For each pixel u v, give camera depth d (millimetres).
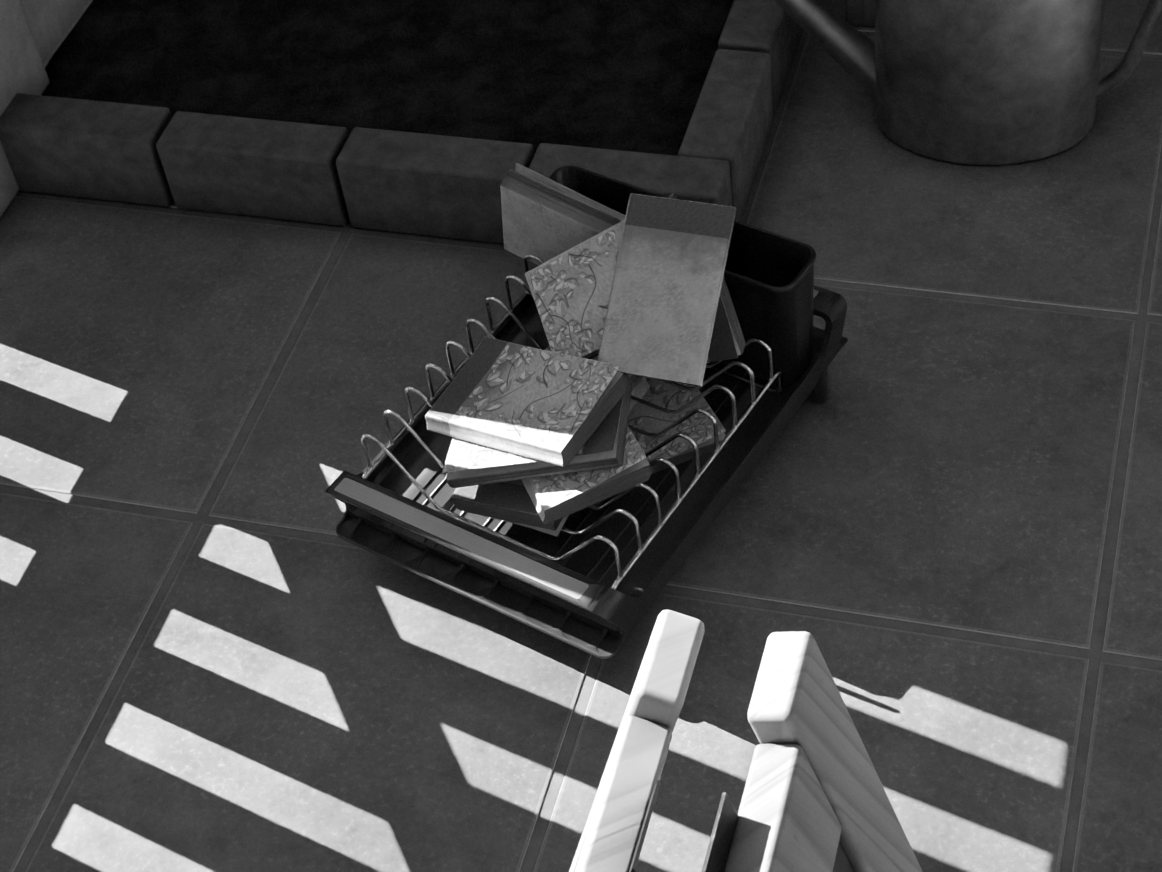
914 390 2121
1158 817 1754
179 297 2340
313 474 2130
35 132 2414
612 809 792
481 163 2283
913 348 2162
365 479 1959
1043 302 2188
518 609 1917
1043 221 2273
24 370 2285
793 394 2026
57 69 2548
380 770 1871
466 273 2316
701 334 1889
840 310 2058
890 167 2362
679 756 1847
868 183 2347
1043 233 2260
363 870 1802
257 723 1922
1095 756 1801
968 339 2162
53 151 2429
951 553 1971
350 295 2311
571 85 2411
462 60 2474
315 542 2067
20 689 1979
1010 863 1739
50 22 2553
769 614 1945
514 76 2437
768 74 2369
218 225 2419
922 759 1818
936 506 2013
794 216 2322
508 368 1964
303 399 2207
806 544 1998
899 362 2150
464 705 1911
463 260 2331
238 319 2304
